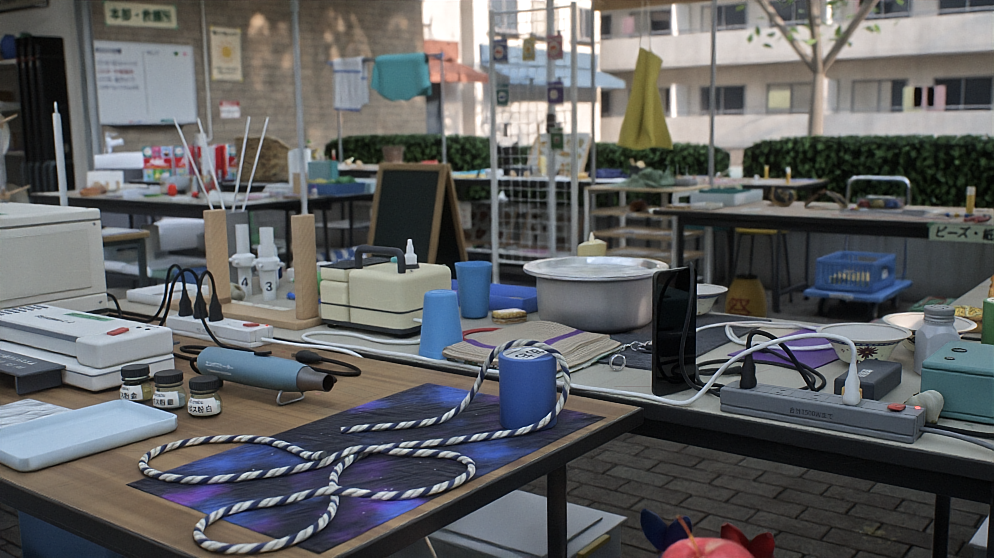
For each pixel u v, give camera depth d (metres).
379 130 9.765
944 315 1.335
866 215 3.575
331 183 5.123
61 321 1.478
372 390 1.336
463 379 1.386
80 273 1.759
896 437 1.087
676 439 1.288
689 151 6.381
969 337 1.597
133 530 0.884
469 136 7.599
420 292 1.669
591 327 1.622
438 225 4.857
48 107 7.976
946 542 1.755
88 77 7.179
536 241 6.611
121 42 7.445
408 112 10.081
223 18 8.181
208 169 5.757
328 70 9.160
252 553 0.830
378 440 1.122
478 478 0.999
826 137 5.919
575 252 4.438
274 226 8.796
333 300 1.730
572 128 4.356
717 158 6.379
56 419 1.184
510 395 1.143
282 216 8.861
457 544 1.808
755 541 1.642
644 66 4.507
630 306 1.624
